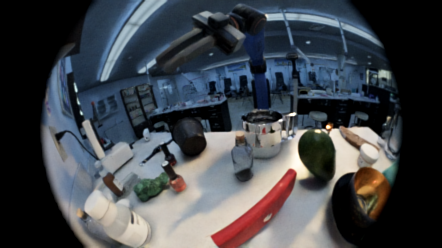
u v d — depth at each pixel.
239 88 6.581
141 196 0.152
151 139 0.495
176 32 1.433
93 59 0.675
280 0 0.646
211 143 0.350
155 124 2.690
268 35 1.911
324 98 1.124
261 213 0.067
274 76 5.778
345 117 1.032
